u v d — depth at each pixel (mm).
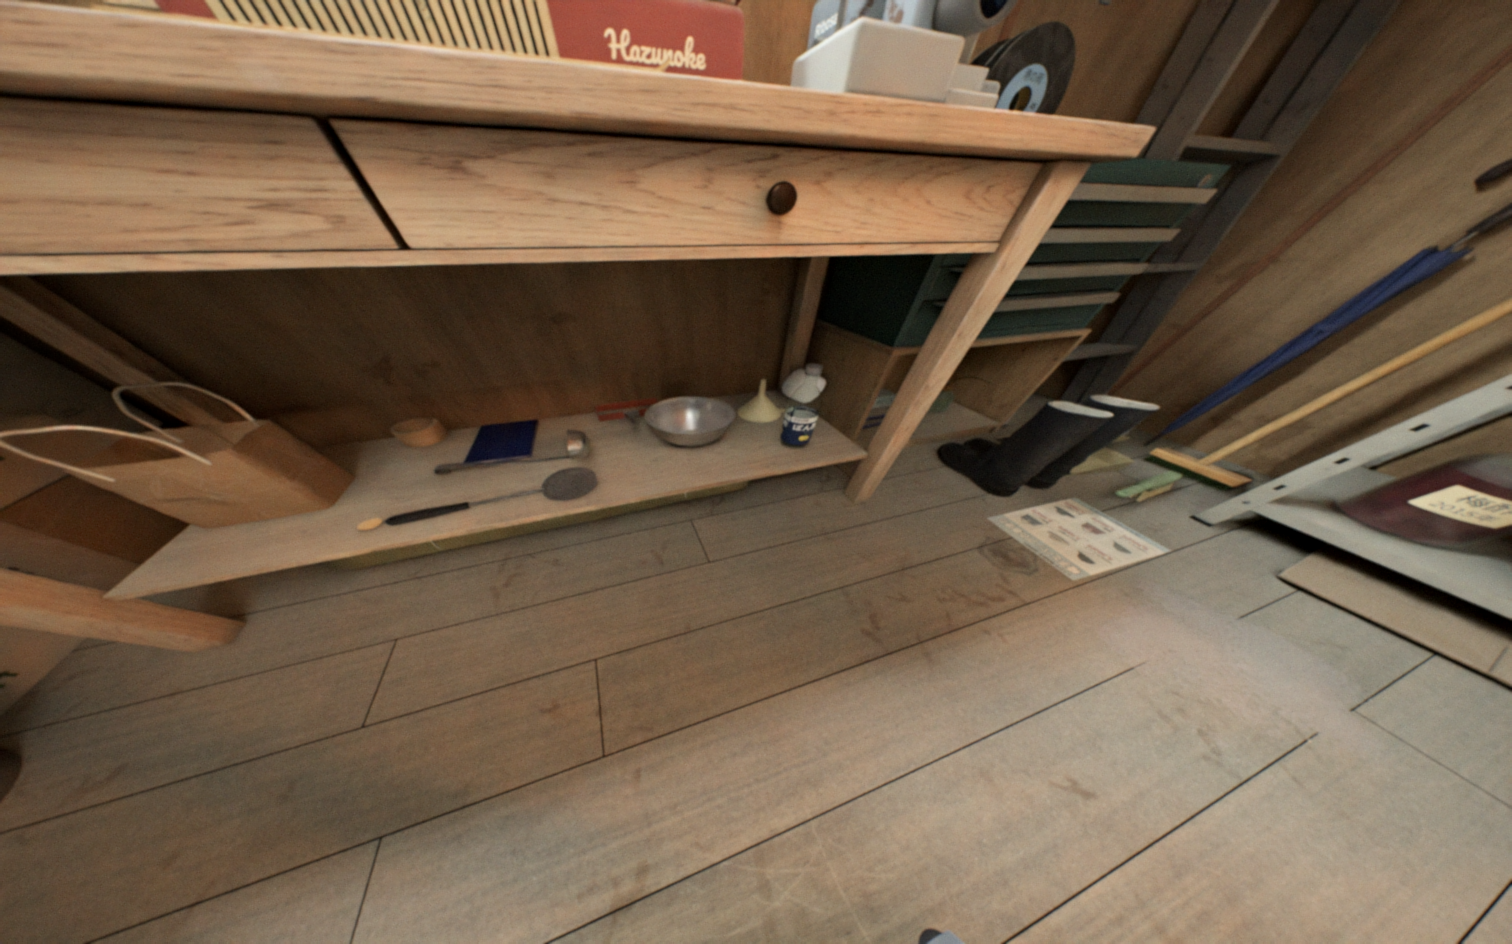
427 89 188
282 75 173
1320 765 451
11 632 516
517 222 270
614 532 784
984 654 565
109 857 382
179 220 221
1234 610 631
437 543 679
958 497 889
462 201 252
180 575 487
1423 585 653
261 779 436
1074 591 663
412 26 237
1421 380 751
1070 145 311
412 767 446
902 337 710
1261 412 950
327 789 428
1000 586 671
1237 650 567
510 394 866
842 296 821
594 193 269
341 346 682
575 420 871
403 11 232
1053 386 1379
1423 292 725
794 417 690
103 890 363
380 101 188
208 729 479
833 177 308
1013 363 1031
